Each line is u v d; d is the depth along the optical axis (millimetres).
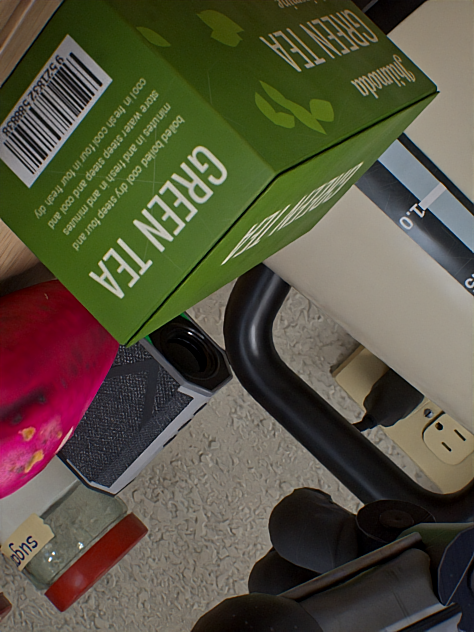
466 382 565
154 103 356
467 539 207
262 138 356
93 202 372
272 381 659
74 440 779
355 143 402
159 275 370
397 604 204
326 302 589
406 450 877
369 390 874
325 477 922
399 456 888
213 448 959
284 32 410
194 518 991
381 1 539
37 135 374
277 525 259
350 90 411
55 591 882
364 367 870
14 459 500
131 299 376
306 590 204
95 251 377
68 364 519
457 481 868
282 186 363
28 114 373
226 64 371
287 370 664
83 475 784
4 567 1105
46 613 1101
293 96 384
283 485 942
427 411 858
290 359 902
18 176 380
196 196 359
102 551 875
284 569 270
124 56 356
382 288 559
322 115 387
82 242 377
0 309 523
